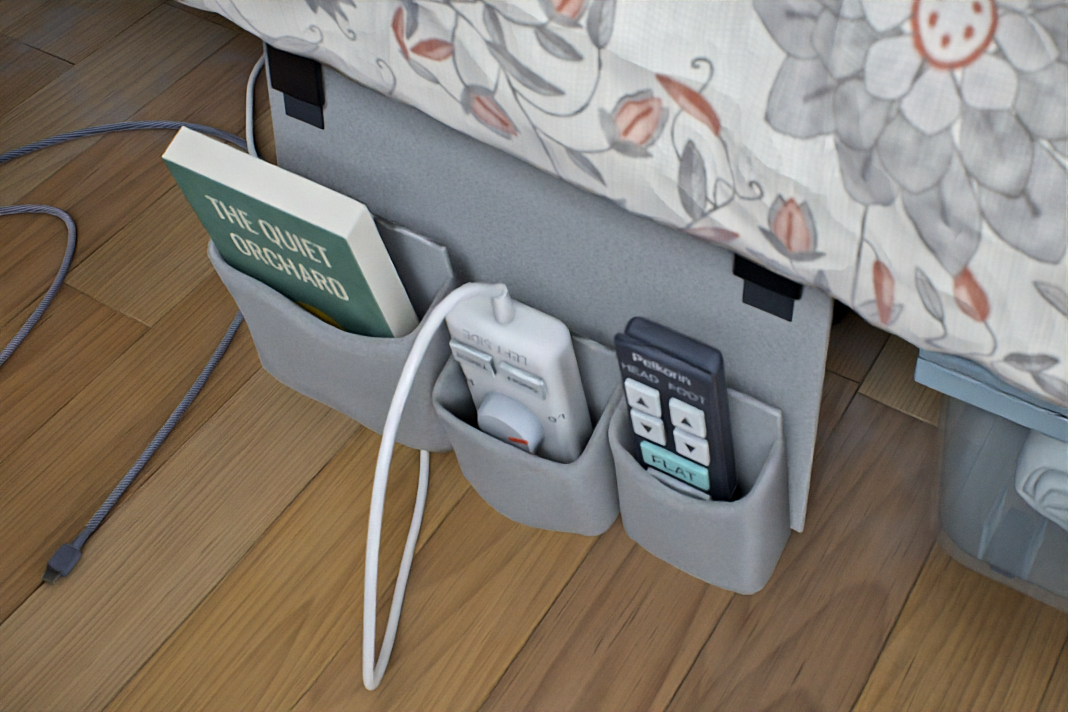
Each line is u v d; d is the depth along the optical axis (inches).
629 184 24.44
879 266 22.44
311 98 31.02
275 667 31.73
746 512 27.52
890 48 19.98
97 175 43.51
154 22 49.26
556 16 23.09
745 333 28.41
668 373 25.51
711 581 29.84
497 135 25.52
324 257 28.26
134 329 38.98
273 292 30.65
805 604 33.02
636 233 28.58
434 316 25.94
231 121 45.44
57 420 36.68
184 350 38.45
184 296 39.90
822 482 35.52
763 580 29.70
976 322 21.90
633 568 33.67
